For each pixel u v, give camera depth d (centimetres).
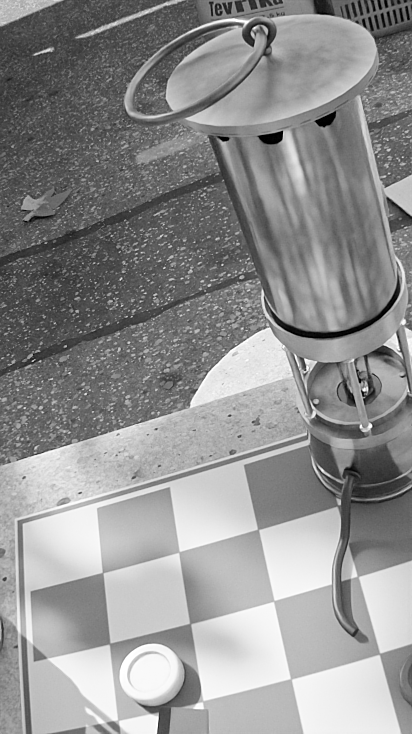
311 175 33.3
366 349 40.8
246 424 56.7
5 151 244.8
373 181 35.7
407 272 165.5
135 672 46.1
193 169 209.2
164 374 166.4
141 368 169.3
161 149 219.6
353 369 41.6
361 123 33.6
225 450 55.8
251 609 47.7
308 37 33.0
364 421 44.6
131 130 230.6
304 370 48.9
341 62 31.3
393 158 190.2
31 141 243.9
